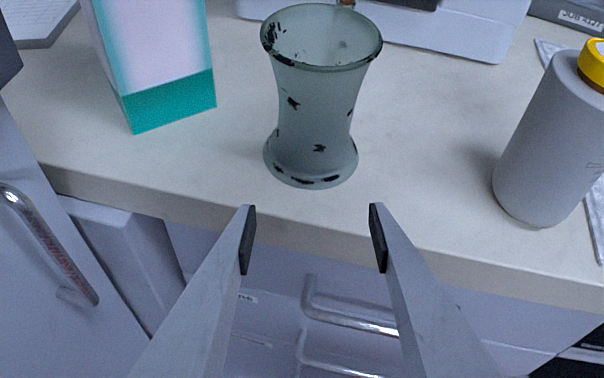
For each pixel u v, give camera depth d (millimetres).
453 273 275
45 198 269
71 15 422
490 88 372
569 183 230
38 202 262
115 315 400
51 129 315
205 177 290
